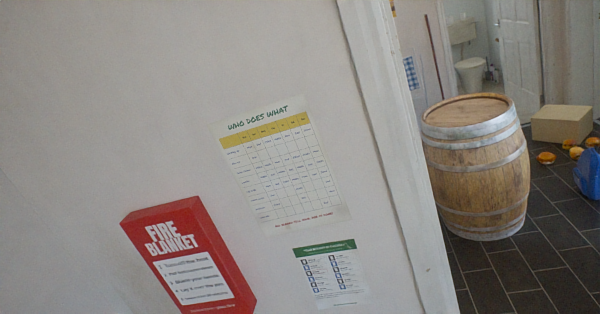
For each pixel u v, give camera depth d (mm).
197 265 756
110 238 819
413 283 755
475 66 4524
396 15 3225
